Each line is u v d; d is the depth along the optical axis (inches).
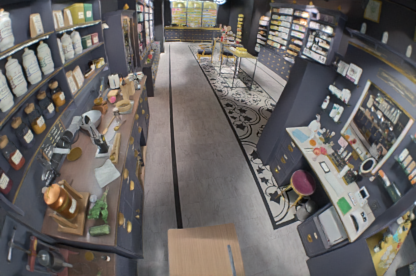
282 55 207.16
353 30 83.16
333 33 106.39
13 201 14.21
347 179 43.94
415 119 16.00
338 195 40.18
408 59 34.54
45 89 32.63
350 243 28.01
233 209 69.75
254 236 59.37
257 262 50.24
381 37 57.02
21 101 18.61
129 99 71.16
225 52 222.92
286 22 177.65
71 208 26.57
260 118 126.05
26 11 15.89
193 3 365.67
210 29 352.61
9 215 15.37
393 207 22.05
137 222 53.08
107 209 32.91
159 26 239.28
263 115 129.75
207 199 73.58
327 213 42.90
